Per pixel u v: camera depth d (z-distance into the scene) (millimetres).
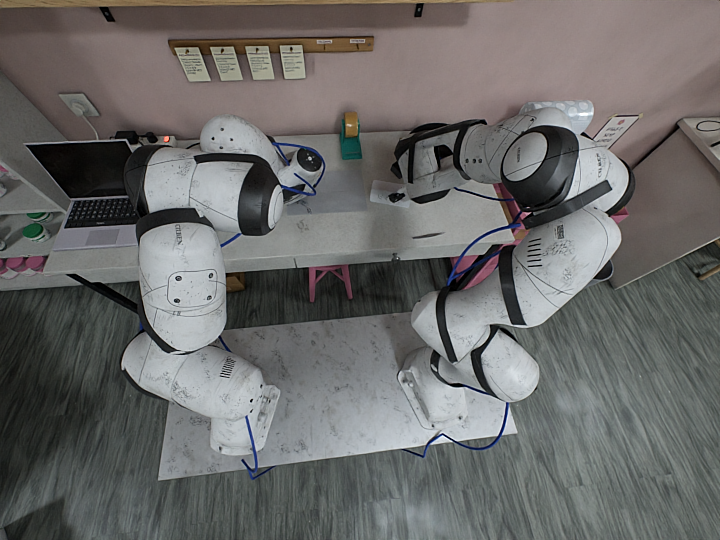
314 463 1402
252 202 409
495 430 820
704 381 1623
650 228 1620
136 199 400
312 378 867
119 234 1025
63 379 1535
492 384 531
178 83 1075
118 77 1039
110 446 1409
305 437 799
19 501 1308
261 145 498
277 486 1359
